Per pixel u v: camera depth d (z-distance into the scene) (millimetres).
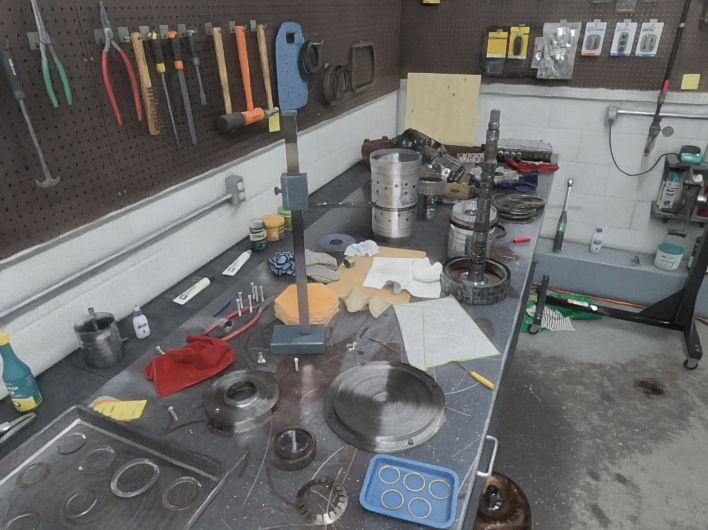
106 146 1324
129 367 1311
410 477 990
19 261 1184
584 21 2761
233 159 1836
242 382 1193
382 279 1697
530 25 2877
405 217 1917
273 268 1779
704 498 1903
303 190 1153
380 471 1003
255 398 1150
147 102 1360
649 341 2786
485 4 2925
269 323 1485
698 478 1983
